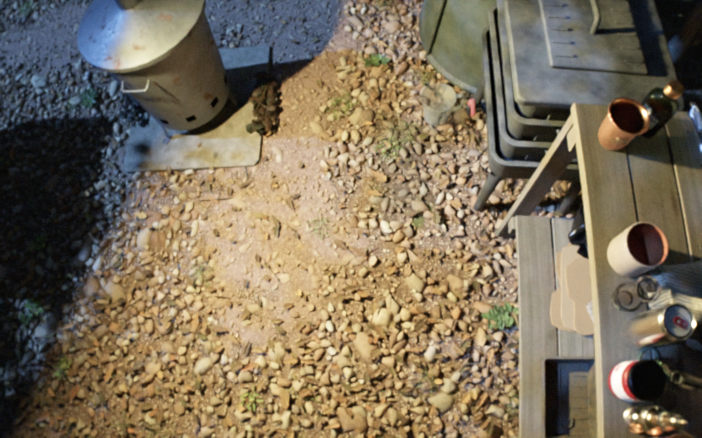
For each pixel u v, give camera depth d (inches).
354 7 82.21
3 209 73.27
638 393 24.85
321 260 65.58
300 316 63.08
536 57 39.64
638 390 24.91
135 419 59.96
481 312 61.29
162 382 61.33
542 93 38.28
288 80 76.74
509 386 57.53
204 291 65.69
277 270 65.26
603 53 38.78
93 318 65.05
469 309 61.60
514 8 41.81
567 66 38.61
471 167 69.40
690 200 31.85
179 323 64.07
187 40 55.35
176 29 53.06
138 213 69.77
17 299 66.92
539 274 53.23
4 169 76.82
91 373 62.75
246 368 60.68
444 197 68.03
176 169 72.14
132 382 61.67
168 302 64.68
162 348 63.15
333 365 59.90
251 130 72.35
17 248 70.89
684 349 28.28
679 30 59.99
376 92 75.30
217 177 71.50
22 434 59.42
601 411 27.58
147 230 69.31
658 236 28.59
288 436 57.15
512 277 63.02
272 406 59.70
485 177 68.66
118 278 66.91
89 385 61.11
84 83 81.90
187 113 66.28
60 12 89.28
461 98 73.46
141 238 68.72
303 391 59.23
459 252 64.51
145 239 68.55
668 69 38.38
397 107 73.54
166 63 55.45
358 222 67.33
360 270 64.47
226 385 60.13
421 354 60.66
